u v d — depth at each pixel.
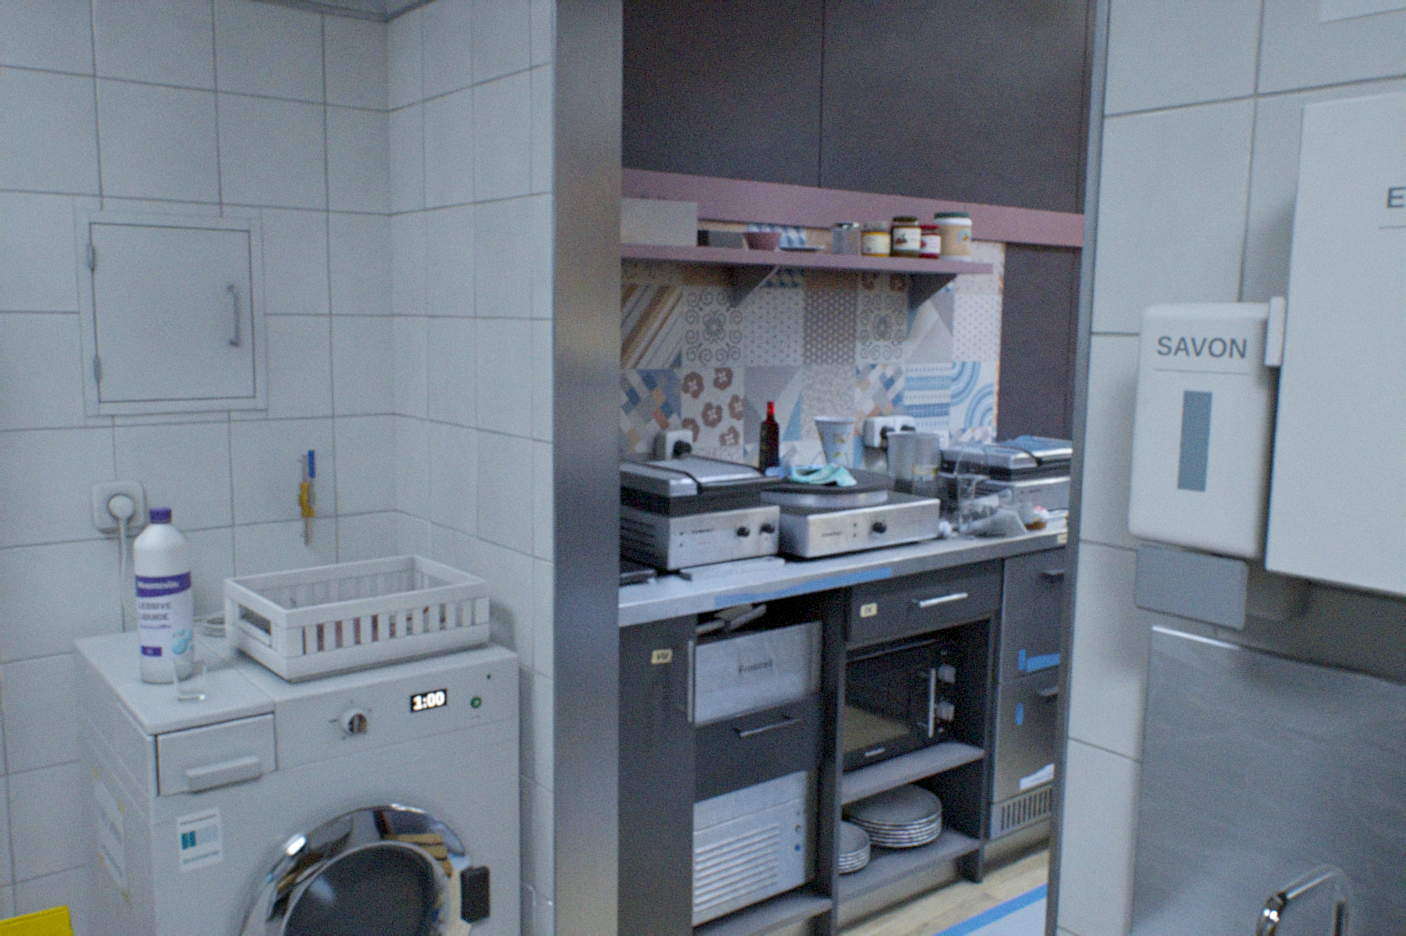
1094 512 1.152
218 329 2.220
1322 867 0.893
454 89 2.143
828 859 2.679
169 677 1.845
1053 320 3.784
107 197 2.085
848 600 2.587
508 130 2.000
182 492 2.217
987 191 3.517
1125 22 1.090
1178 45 1.051
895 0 3.198
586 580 2.010
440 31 2.170
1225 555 1.008
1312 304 0.846
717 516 2.460
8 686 2.076
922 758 2.896
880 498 2.745
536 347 1.977
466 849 1.979
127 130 2.091
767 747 2.544
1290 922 0.994
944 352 3.467
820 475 2.724
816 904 2.658
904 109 3.266
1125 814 1.149
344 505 2.413
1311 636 0.995
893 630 2.671
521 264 1.997
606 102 1.927
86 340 2.086
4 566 2.051
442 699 1.953
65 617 2.119
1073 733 1.190
